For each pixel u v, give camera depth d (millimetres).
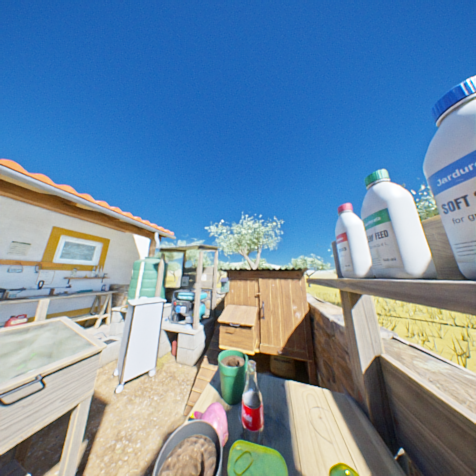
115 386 1556
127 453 975
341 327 821
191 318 2238
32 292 2641
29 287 2612
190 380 1665
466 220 131
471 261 128
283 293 1568
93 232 3598
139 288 2510
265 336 1527
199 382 1432
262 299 1626
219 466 196
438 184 150
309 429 340
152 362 1737
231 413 377
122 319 2495
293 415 374
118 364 1714
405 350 555
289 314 1501
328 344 1062
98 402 1359
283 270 1646
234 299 1752
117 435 1083
